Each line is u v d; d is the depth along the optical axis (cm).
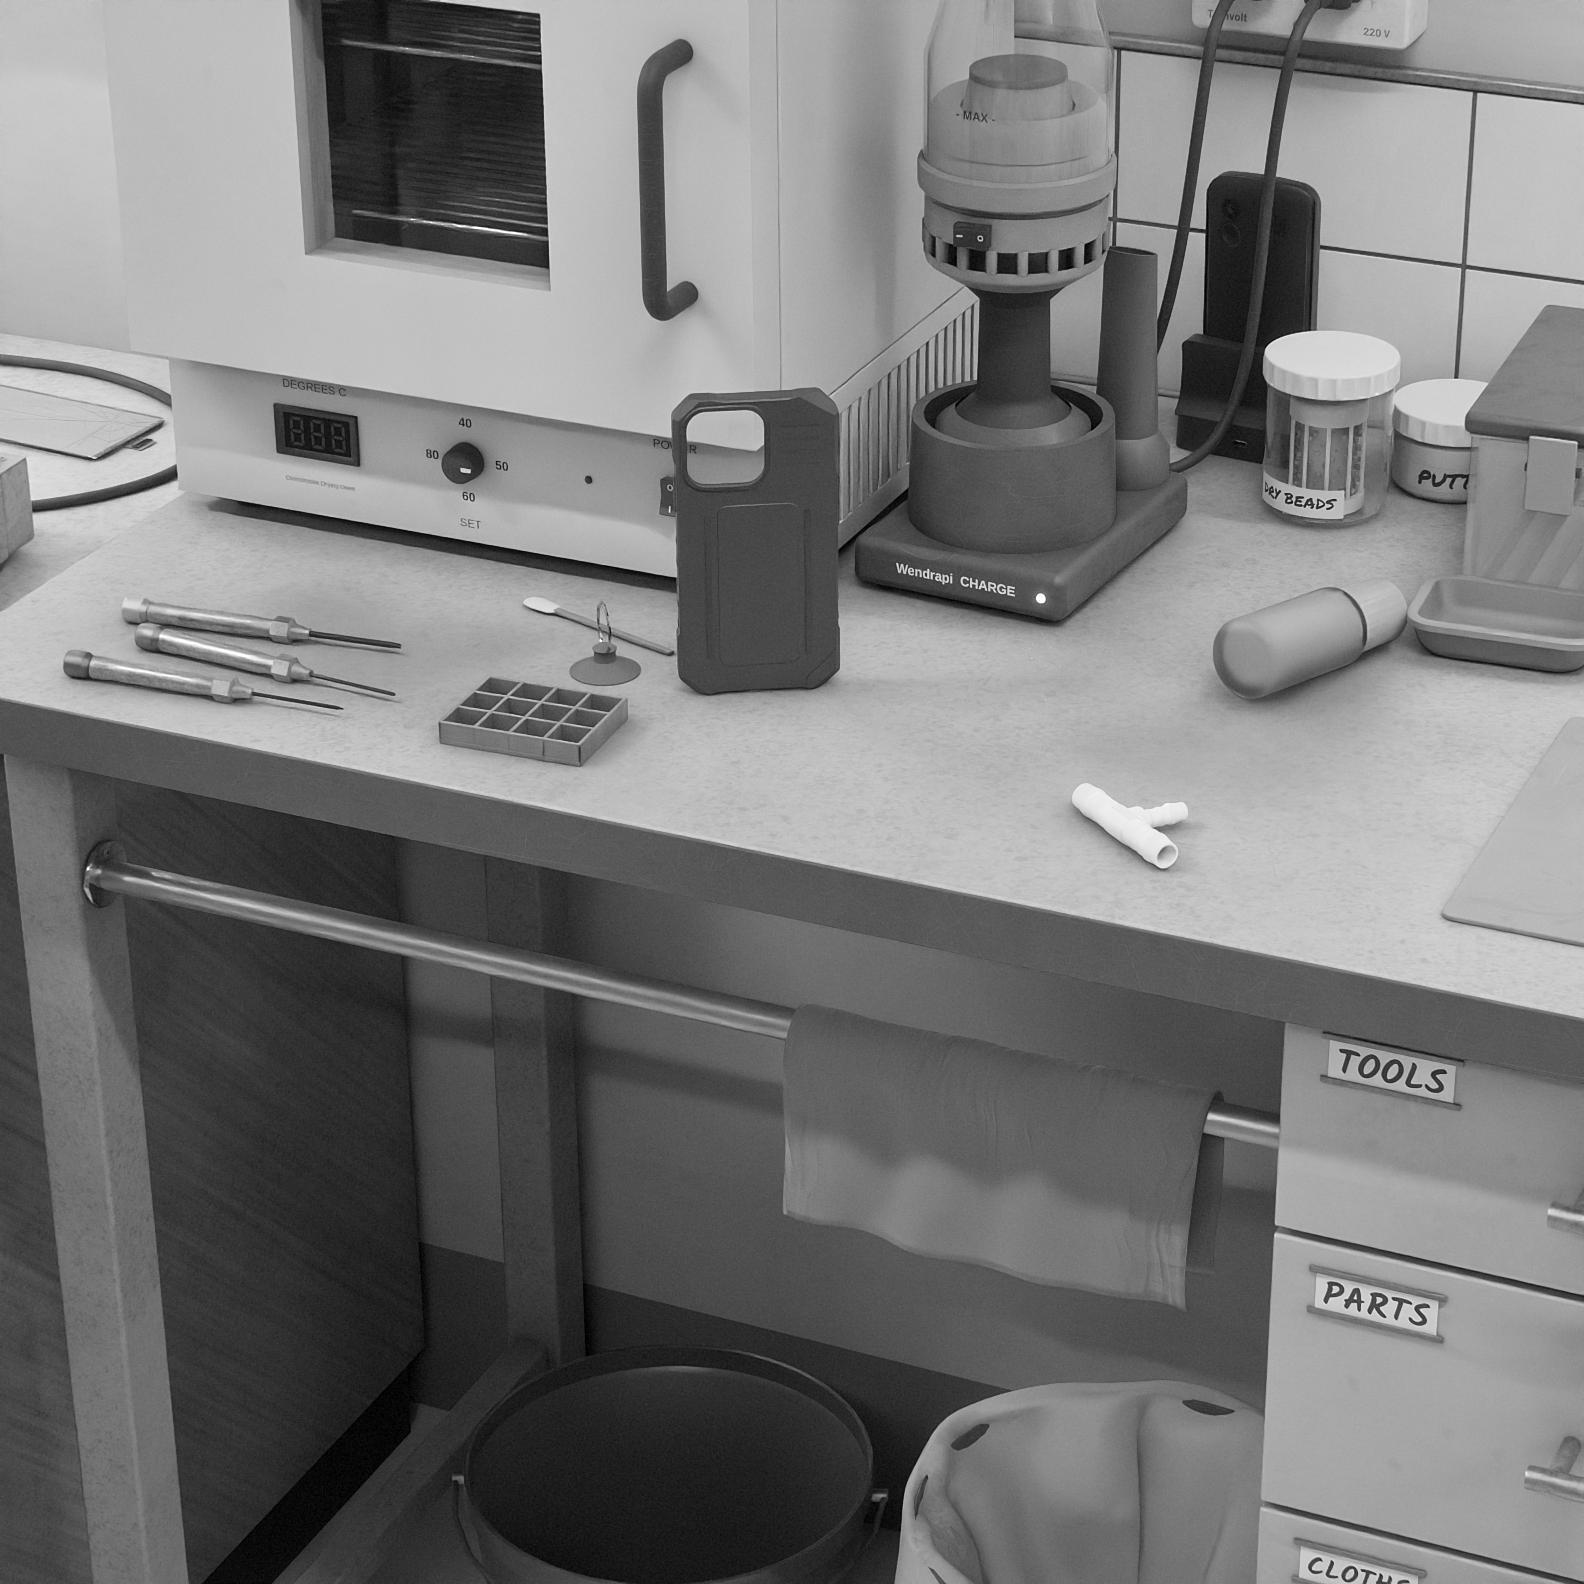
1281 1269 185.7
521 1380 272.7
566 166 198.1
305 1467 275.3
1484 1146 178.4
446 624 207.3
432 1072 281.2
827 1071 195.0
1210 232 222.9
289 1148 265.1
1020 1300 268.0
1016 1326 269.0
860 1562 277.7
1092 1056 257.5
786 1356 278.4
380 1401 286.1
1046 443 206.5
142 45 205.5
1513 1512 185.9
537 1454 258.5
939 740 194.7
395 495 214.6
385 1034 274.7
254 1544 272.7
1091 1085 189.9
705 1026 269.5
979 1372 271.9
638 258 198.5
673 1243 278.5
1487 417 202.4
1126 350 212.5
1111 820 184.6
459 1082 280.5
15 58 260.5
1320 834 185.6
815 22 197.7
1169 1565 243.9
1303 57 223.2
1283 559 213.7
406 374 207.1
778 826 186.8
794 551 196.4
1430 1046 174.0
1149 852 182.3
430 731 196.1
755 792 190.0
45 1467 244.2
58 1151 218.3
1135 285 211.1
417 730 196.2
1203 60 214.5
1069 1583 245.2
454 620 207.7
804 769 192.1
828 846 185.0
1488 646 200.8
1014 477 205.4
